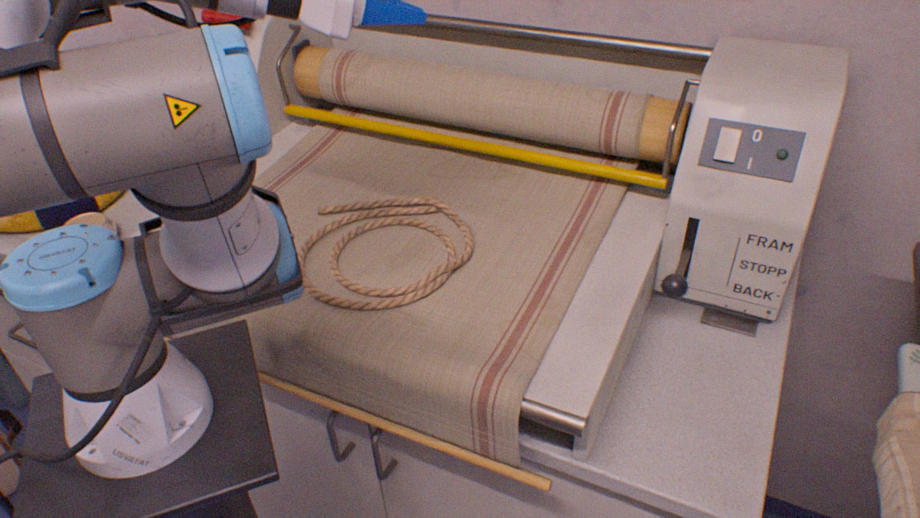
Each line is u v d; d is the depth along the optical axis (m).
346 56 1.125
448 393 0.713
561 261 0.861
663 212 0.938
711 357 0.861
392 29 1.188
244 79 0.342
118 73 0.327
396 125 1.081
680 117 0.919
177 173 0.360
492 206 0.966
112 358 0.546
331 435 0.935
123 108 0.326
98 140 0.326
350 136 1.143
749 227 0.827
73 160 0.326
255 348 0.840
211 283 0.511
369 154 1.100
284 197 1.012
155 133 0.334
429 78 1.059
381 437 0.959
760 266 0.851
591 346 0.743
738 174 0.822
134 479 0.600
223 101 0.340
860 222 1.070
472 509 0.963
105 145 0.328
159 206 0.399
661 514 0.774
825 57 0.856
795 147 0.794
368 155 1.098
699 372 0.842
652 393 0.819
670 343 0.884
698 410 0.796
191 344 0.732
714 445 0.757
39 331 0.517
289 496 1.237
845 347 1.212
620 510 0.805
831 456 1.372
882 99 0.955
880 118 0.970
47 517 0.574
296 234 0.935
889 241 1.066
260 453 0.616
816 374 1.273
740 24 0.980
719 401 0.805
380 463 0.925
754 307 0.890
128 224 1.163
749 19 0.971
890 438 0.691
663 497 0.713
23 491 0.595
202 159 0.355
